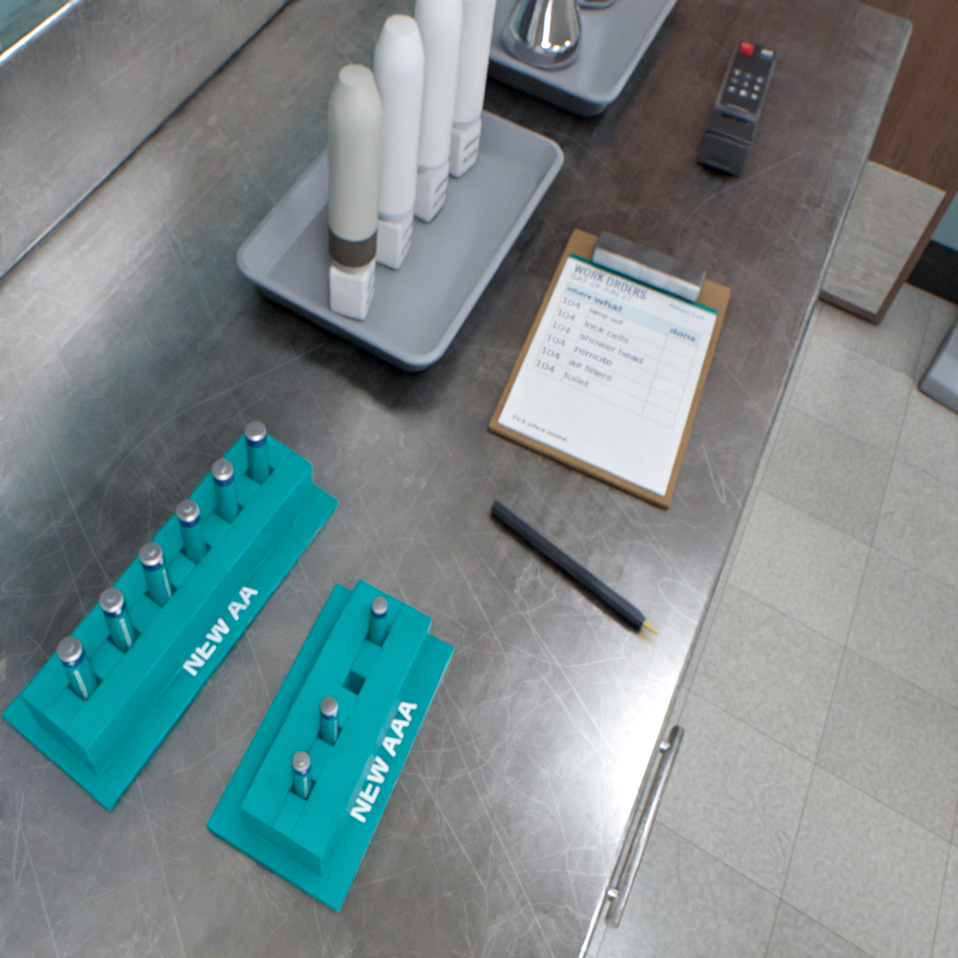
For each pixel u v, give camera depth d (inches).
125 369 21.84
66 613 18.54
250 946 15.56
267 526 18.50
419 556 19.60
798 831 57.56
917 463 72.96
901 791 59.19
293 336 22.63
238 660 18.20
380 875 16.25
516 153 25.96
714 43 30.03
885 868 56.64
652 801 22.40
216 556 17.93
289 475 18.99
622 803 17.10
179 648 17.36
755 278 24.46
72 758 16.87
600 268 24.11
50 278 23.23
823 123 28.10
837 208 26.09
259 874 16.16
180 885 16.01
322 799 15.71
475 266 23.95
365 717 16.50
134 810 16.62
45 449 20.56
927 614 65.96
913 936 54.68
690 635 18.95
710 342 23.00
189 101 27.15
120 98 24.46
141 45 24.41
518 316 23.34
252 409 21.41
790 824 57.76
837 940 54.37
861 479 71.88
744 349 23.13
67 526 19.57
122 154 25.39
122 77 24.23
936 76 65.76
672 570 19.72
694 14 30.85
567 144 26.98
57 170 23.38
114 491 20.08
